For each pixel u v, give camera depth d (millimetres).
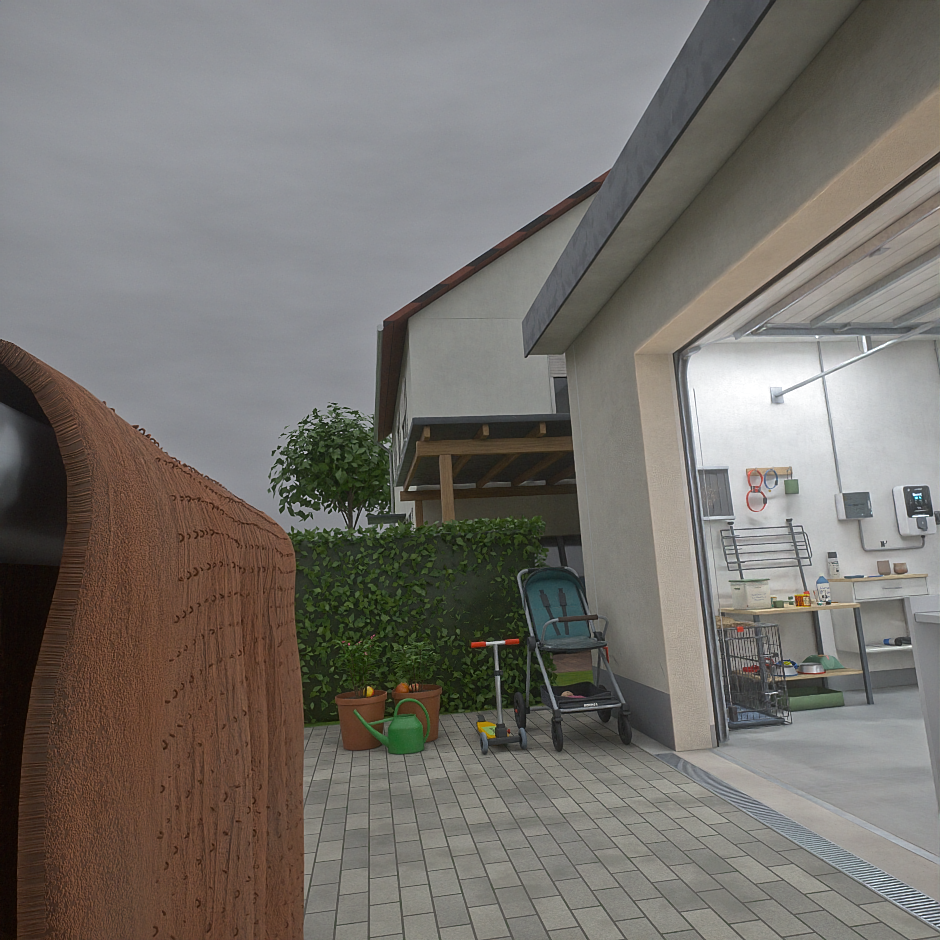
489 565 5412
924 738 3647
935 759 973
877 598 4902
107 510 138
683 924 1924
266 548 348
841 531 5248
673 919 1955
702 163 2968
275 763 341
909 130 2050
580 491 5171
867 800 2792
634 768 3434
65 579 127
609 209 3493
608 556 4620
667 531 3894
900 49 2009
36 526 143
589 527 4993
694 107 2587
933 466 5456
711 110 2623
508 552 5422
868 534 5276
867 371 5518
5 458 124
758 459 5252
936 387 5584
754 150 2760
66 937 115
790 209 2545
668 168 2990
